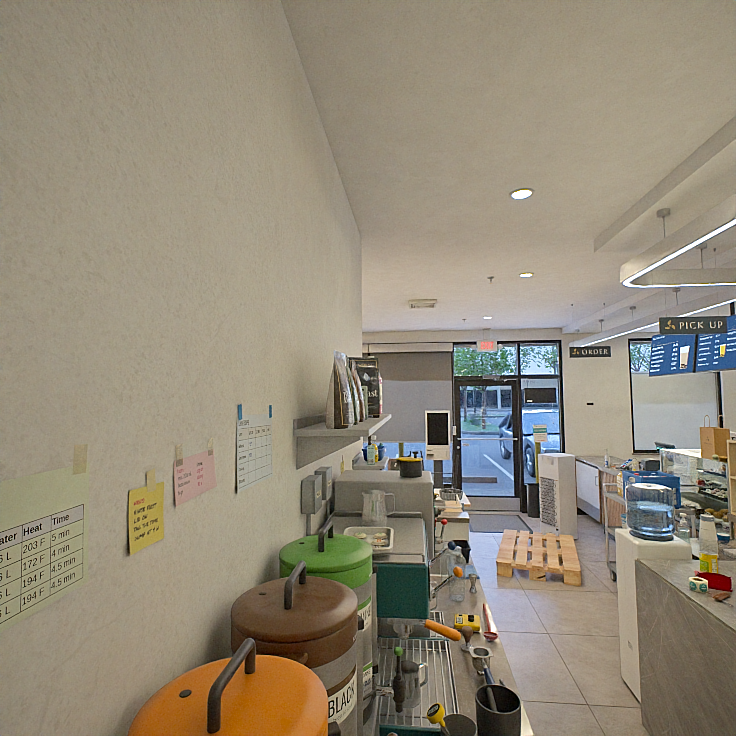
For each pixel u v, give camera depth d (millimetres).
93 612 482
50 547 425
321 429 1274
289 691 534
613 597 4098
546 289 4540
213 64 796
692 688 2049
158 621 603
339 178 2163
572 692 2791
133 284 560
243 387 914
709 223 1980
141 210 578
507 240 3102
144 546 567
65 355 449
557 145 1930
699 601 2036
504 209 2587
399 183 2262
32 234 412
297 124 1378
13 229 392
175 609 646
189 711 501
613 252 3381
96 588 488
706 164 1924
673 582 2244
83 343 474
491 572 4701
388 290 4531
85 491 472
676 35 1344
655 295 4448
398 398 7377
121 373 534
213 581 767
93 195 492
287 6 1234
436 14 1264
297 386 1334
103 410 502
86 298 479
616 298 4988
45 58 430
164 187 633
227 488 829
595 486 6222
